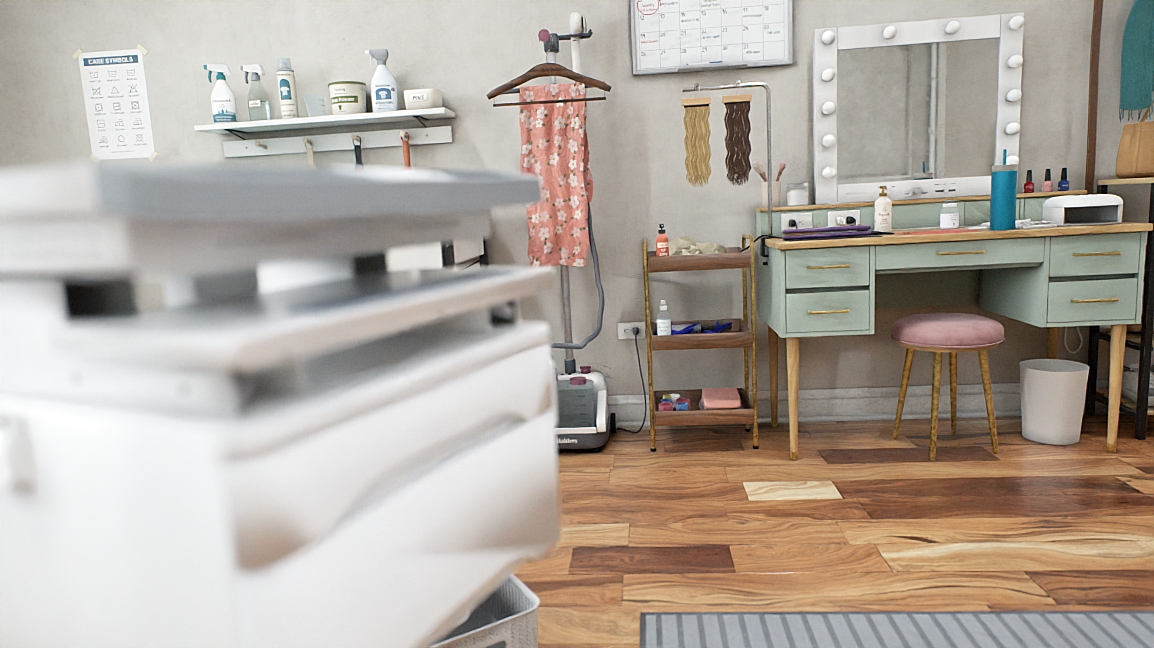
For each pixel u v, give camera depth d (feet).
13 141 10.339
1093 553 5.997
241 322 1.656
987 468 7.907
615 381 10.116
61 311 1.827
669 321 8.797
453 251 8.089
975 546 6.225
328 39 9.716
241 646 1.598
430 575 2.077
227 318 1.736
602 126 9.580
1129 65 8.718
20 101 10.235
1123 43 8.716
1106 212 8.136
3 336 1.961
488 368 2.314
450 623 2.239
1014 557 6.006
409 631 2.000
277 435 1.586
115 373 1.768
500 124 9.693
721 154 9.502
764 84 8.534
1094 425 9.075
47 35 10.049
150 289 10.513
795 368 8.286
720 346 8.622
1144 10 8.628
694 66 9.158
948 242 7.864
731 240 9.667
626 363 10.061
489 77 9.608
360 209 1.748
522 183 2.453
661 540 6.668
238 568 1.563
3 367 1.988
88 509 1.773
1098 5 8.697
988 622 5.123
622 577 6.048
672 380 10.041
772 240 8.394
